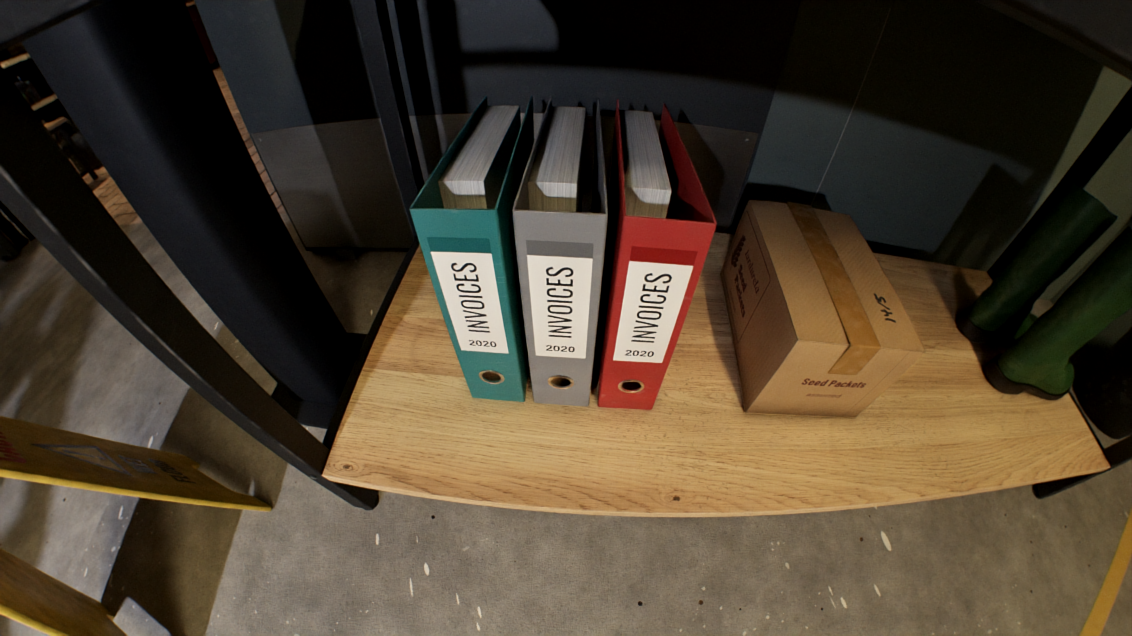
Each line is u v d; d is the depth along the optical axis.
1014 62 0.545
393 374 0.582
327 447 0.500
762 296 0.527
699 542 0.615
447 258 0.359
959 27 0.531
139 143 0.294
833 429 0.536
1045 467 0.465
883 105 0.698
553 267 0.362
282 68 0.644
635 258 0.348
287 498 0.622
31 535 0.462
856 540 0.599
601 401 0.546
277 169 0.835
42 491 0.526
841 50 0.630
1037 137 0.650
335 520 0.608
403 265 0.742
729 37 0.598
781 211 0.586
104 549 0.488
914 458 0.499
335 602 0.520
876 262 0.519
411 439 0.516
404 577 0.560
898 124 0.723
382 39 0.517
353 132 0.770
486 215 0.321
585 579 0.576
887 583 0.542
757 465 0.504
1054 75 0.533
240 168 0.433
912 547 0.578
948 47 0.567
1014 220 0.845
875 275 0.498
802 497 0.472
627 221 0.318
